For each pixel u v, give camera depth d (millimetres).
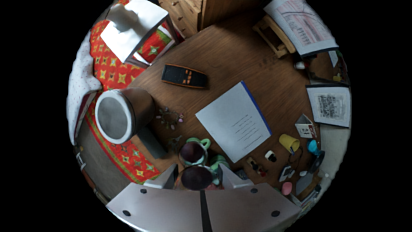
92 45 894
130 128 284
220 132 518
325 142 593
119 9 289
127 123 282
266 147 567
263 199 65
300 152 619
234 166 565
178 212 55
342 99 297
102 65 1008
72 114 655
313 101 526
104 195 1364
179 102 480
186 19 561
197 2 321
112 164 1248
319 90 448
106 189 1328
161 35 1057
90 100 1002
